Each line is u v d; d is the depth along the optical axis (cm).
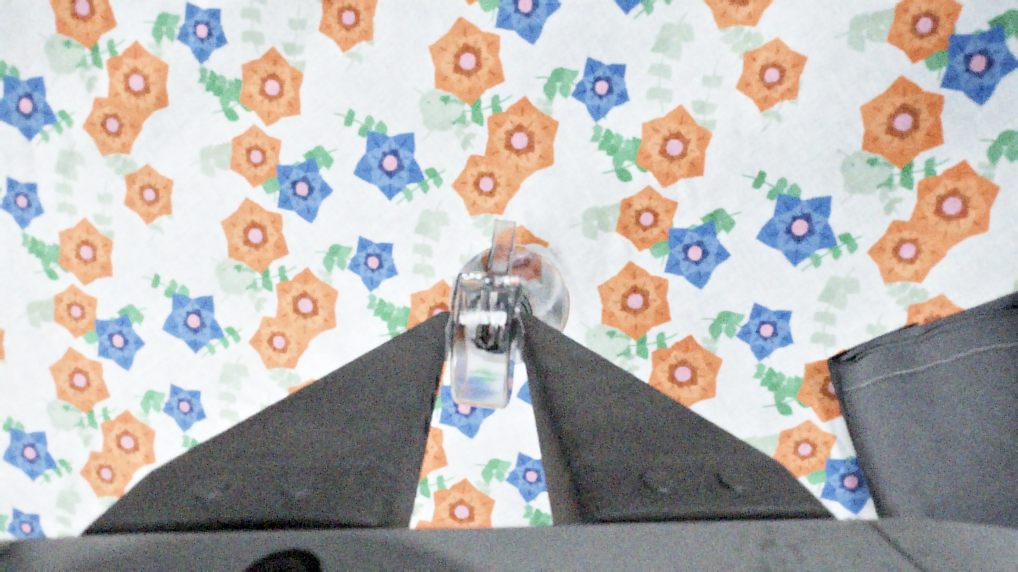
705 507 6.4
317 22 38.5
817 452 39.9
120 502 6.1
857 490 40.0
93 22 40.3
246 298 42.7
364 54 38.5
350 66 38.8
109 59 40.6
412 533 5.1
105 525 5.7
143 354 44.6
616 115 37.4
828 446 39.7
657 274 38.9
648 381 40.3
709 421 9.0
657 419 8.9
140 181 42.0
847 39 35.0
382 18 38.0
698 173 37.4
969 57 34.4
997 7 33.8
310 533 5.1
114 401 45.7
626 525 5.4
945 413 37.6
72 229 43.4
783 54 35.6
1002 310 36.2
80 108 41.5
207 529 5.8
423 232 40.3
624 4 36.1
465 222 39.8
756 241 37.8
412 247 40.6
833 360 37.7
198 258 42.6
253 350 43.4
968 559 5.0
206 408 44.8
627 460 7.4
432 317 16.8
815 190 36.8
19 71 41.6
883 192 36.4
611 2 36.2
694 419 9.0
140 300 43.8
